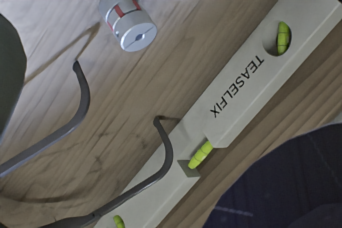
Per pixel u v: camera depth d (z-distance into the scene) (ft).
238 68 2.241
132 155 2.443
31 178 2.235
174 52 2.085
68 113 2.059
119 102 2.147
